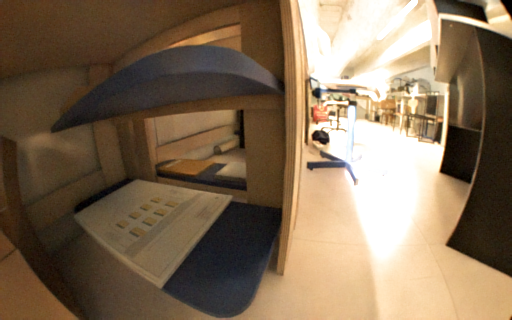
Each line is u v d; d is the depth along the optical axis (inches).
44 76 9.25
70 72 13.19
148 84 4.04
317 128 111.98
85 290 9.65
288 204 11.82
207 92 8.99
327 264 15.19
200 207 16.51
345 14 82.10
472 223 7.72
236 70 4.32
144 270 8.88
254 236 13.41
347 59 155.57
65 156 15.28
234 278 9.60
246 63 4.76
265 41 12.26
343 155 51.11
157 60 3.38
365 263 14.11
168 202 17.37
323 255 16.46
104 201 16.91
